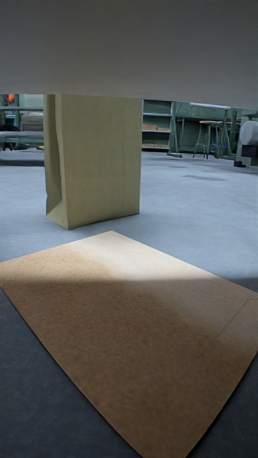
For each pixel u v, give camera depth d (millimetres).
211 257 377
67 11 98
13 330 209
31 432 126
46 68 188
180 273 321
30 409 141
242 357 189
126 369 177
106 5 93
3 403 142
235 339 209
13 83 237
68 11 98
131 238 437
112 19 106
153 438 128
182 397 155
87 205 480
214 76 192
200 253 389
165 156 3812
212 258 374
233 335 214
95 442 125
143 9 96
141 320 231
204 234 475
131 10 97
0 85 243
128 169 536
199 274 321
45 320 223
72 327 217
